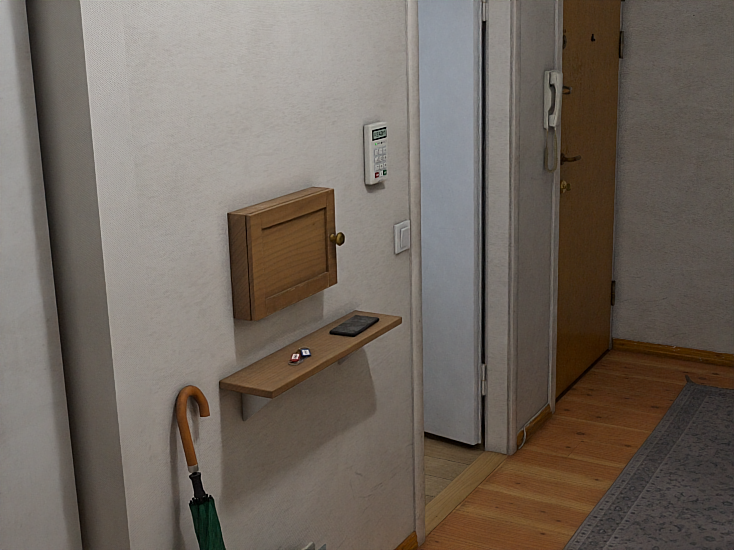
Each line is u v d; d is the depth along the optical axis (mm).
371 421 3130
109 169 2073
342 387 2960
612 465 4035
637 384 4845
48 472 2180
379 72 2954
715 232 4946
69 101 2031
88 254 2101
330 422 2922
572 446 4211
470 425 4141
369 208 2986
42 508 2176
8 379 2061
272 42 2499
